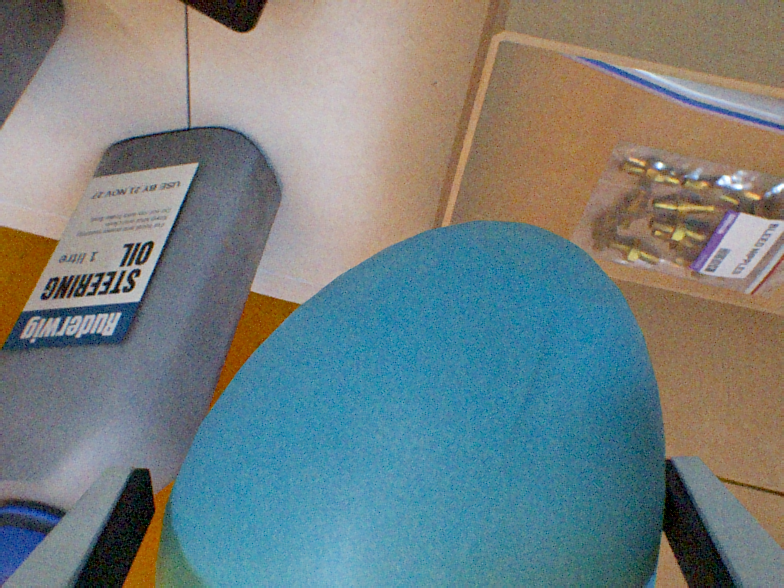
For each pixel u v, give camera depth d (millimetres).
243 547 91
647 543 95
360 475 86
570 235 482
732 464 445
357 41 411
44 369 396
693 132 413
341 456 87
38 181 537
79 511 104
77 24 436
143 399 379
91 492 107
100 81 463
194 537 97
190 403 404
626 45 266
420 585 84
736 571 90
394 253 100
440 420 85
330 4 398
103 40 441
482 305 89
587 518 88
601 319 92
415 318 90
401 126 447
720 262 455
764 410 464
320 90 438
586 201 460
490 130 434
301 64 428
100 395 376
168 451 391
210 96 456
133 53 443
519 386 86
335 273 553
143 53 442
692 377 470
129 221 440
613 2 276
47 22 415
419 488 85
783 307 497
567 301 91
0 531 365
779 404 468
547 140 432
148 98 465
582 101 411
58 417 377
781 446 454
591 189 452
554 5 272
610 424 89
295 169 486
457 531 84
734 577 91
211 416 106
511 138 436
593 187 451
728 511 100
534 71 402
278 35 417
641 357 96
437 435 85
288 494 89
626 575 93
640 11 276
